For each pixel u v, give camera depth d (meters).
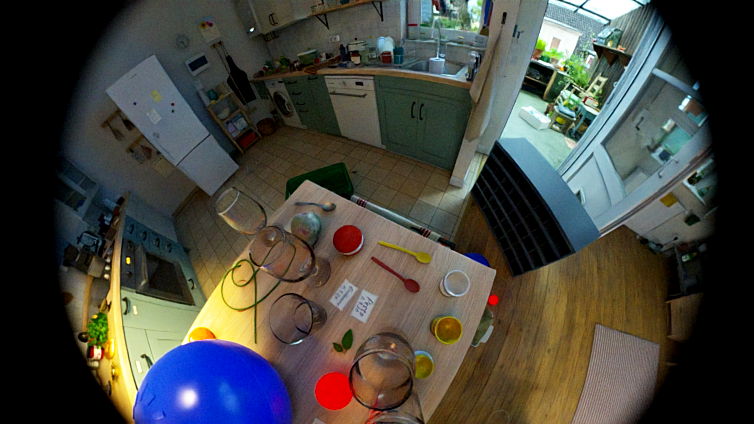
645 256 0.817
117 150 0.754
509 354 0.790
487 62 0.659
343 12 1.205
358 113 1.595
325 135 2.251
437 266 0.347
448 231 1.335
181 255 1.167
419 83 1.081
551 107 2.176
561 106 1.818
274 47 1.897
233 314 0.303
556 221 0.668
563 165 1.456
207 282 1.189
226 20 1.187
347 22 1.291
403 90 1.189
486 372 0.756
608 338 0.604
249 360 0.168
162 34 0.657
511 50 0.894
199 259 1.329
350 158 1.915
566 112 1.768
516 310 0.942
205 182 1.661
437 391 0.214
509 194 1.037
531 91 2.983
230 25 1.275
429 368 0.223
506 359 0.776
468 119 1.105
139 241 0.704
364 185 1.670
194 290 0.971
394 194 1.580
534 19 0.628
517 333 0.855
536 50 2.252
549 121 1.981
